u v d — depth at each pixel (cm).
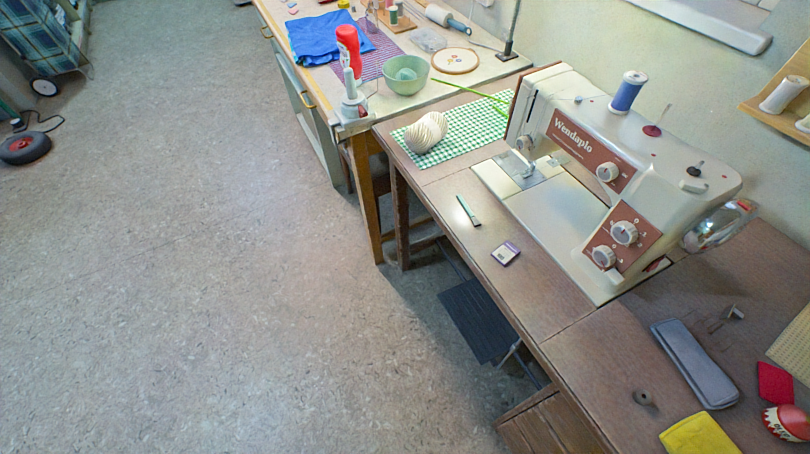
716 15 61.1
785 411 45.5
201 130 214.6
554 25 92.6
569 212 70.0
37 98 245.4
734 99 64.2
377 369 126.2
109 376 129.4
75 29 281.9
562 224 68.3
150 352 134.0
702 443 45.4
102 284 153.0
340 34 87.9
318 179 184.7
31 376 130.8
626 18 75.6
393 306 140.3
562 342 55.4
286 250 158.9
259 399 122.2
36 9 220.6
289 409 119.9
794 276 60.0
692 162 45.3
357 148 97.5
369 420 116.7
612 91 85.2
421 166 80.0
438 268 149.6
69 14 287.2
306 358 129.8
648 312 57.6
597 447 53.5
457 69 102.2
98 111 232.2
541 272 62.8
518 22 103.3
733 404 49.2
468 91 96.9
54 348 136.8
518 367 124.3
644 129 49.3
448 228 69.8
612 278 54.5
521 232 68.2
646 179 45.5
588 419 49.3
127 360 132.6
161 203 179.9
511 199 72.7
